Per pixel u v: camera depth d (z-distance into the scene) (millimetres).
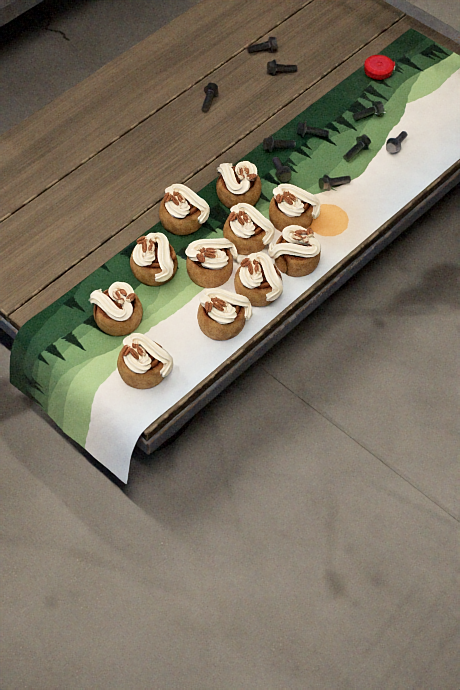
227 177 1827
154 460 1819
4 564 1717
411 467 1815
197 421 1860
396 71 2041
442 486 1796
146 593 1692
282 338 1955
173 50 2070
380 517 1765
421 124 1966
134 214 1848
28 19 2417
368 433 1849
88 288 1761
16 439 1839
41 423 1856
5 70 2328
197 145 1936
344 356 1934
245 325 1723
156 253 1749
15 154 1922
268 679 1620
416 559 1726
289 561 1723
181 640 1652
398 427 1856
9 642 1649
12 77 2316
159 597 1689
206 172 1901
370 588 1699
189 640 1652
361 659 1638
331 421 1866
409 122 1968
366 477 1804
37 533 1746
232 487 1793
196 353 1694
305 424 1858
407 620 1671
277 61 2055
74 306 1741
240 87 2017
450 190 2149
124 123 1964
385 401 1884
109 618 1670
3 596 1688
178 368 1678
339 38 2091
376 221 1841
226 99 1999
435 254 2061
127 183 1886
